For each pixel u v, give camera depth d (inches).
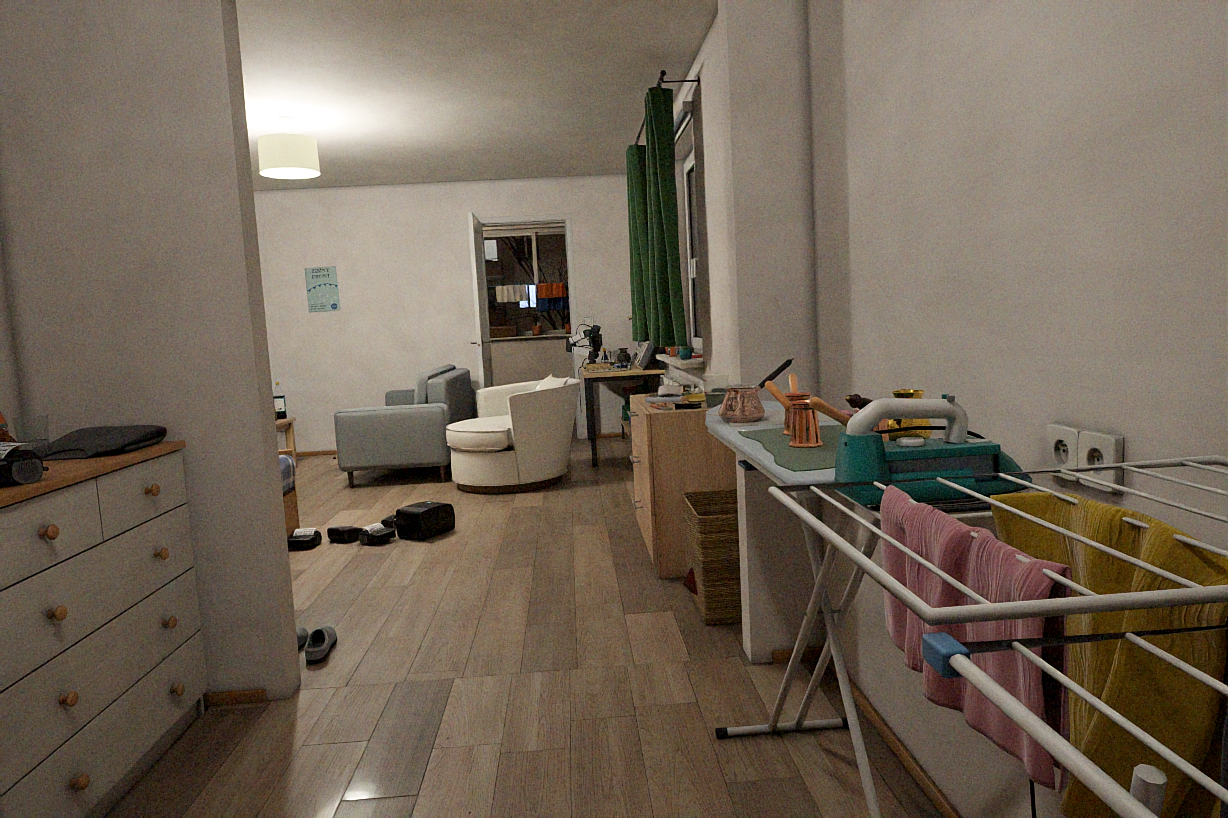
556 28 148.94
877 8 74.91
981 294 59.37
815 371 99.73
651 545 139.96
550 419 219.60
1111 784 13.58
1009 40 53.65
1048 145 50.12
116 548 79.35
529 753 84.20
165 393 95.43
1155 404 42.23
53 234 92.90
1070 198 48.28
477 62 165.62
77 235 93.07
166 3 91.14
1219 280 37.56
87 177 92.50
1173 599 20.54
